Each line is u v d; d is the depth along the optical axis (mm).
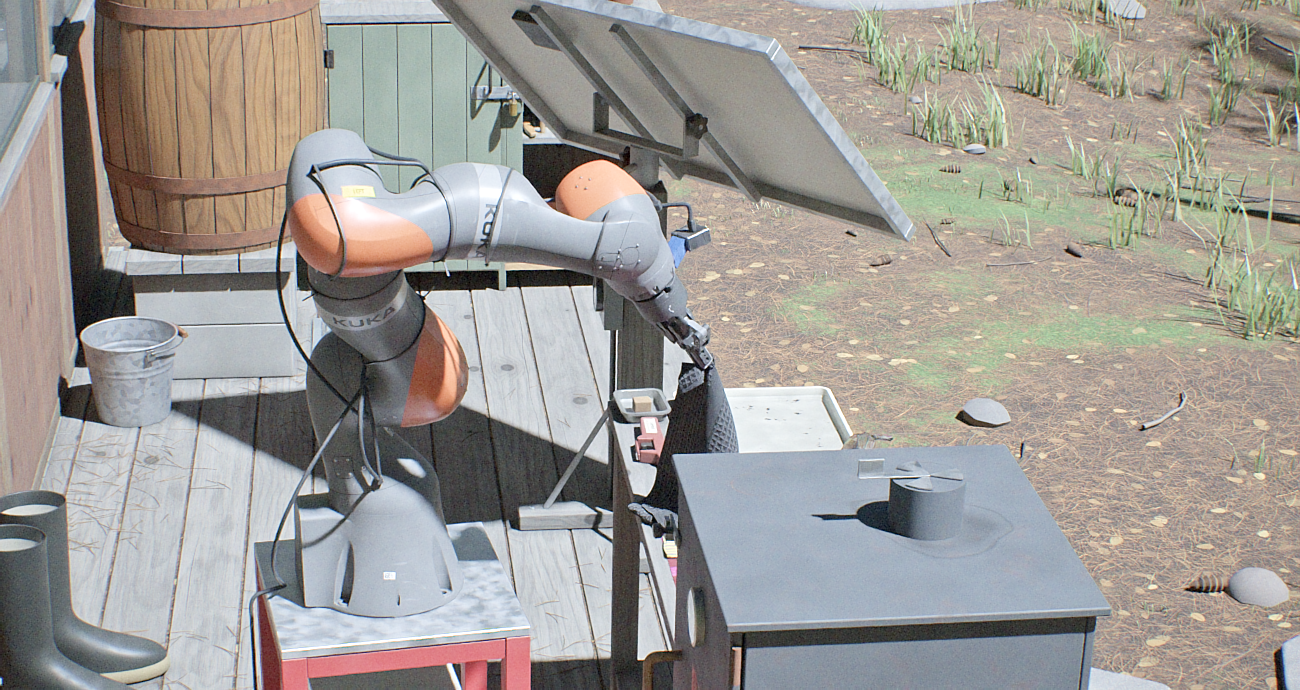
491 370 5950
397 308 3325
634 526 4061
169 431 5540
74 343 5946
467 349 6084
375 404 3452
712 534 2739
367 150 3180
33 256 5237
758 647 2557
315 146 3149
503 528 5086
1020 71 9186
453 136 6311
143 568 4857
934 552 2703
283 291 5793
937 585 2624
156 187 5655
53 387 5527
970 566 2670
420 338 3390
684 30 4365
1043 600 2592
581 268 3239
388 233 3111
